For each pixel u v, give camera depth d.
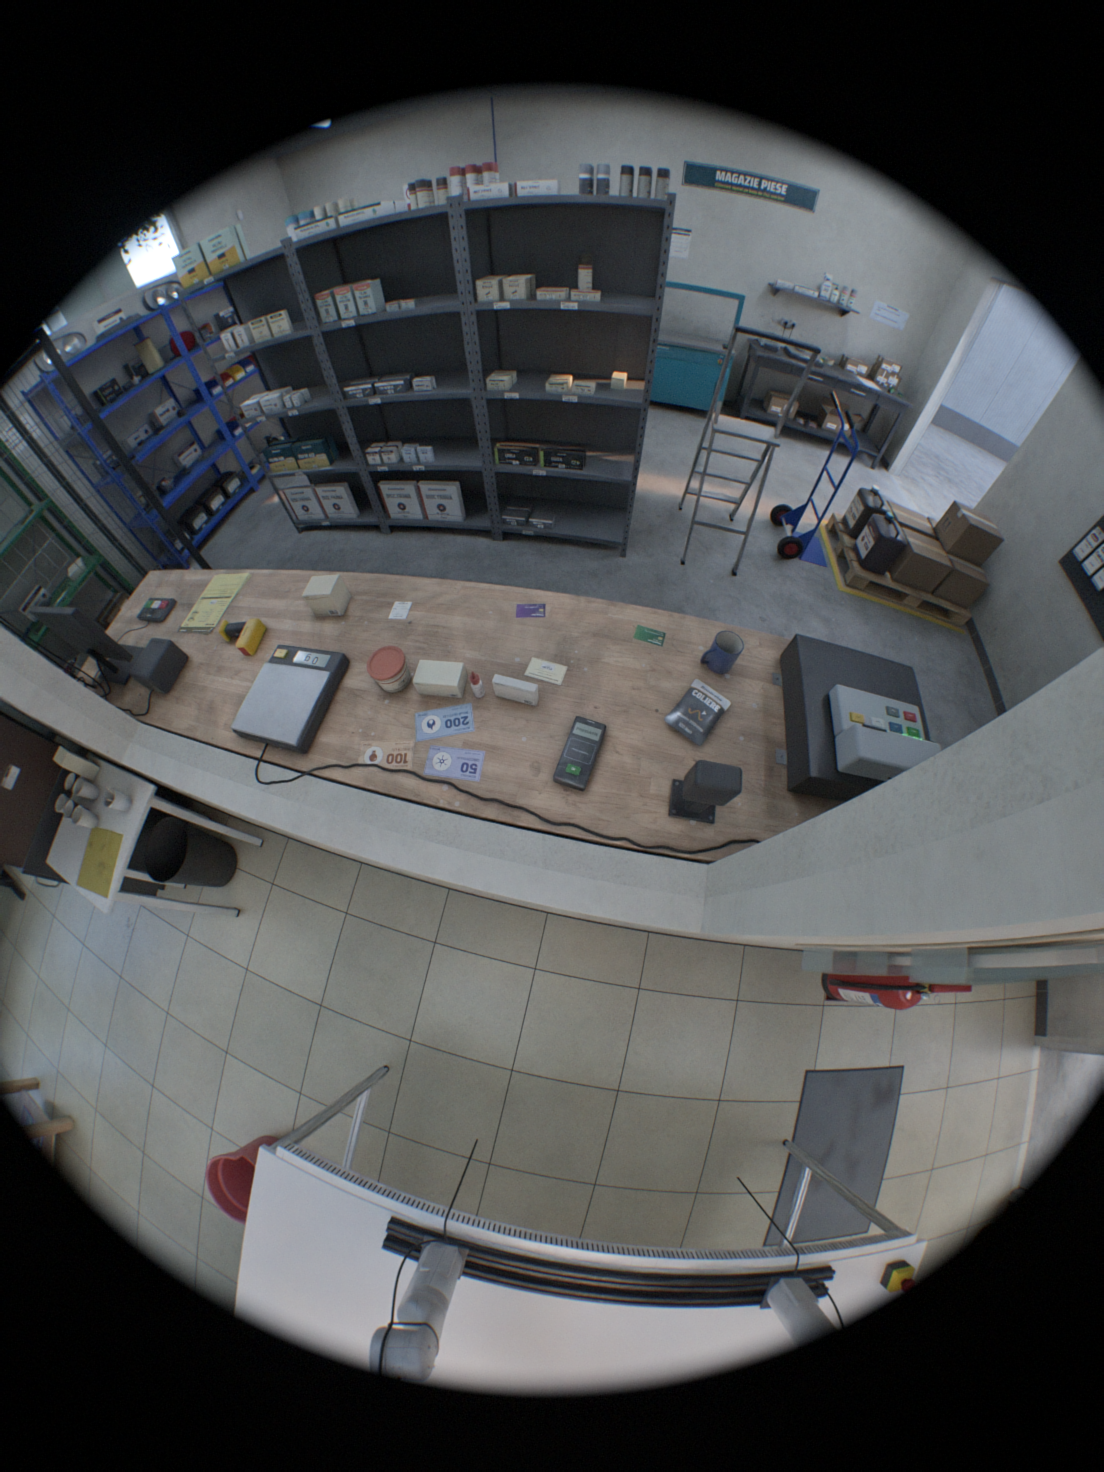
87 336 1.279
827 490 3.114
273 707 0.963
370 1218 0.568
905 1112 1.153
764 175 1.576
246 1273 0.436
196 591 1.284
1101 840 0.116
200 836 1.526
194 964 1.517
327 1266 0.488
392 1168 1.179
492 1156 1.224
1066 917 0.128
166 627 1.210
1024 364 2.902
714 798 0.778
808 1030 1.399
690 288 2.593
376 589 1.215
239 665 1.106
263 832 1.825
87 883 0.946
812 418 3.522
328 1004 1.489
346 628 1.148
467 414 2.201
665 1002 1.501
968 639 2.350
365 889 1.718
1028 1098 1.012
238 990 1.484
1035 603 1.716
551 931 1.644
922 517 2.325
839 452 3.539
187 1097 1.215
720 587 2.476
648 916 0.802
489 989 1.541
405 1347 0.252
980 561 2.074
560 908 0.814
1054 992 1.157
